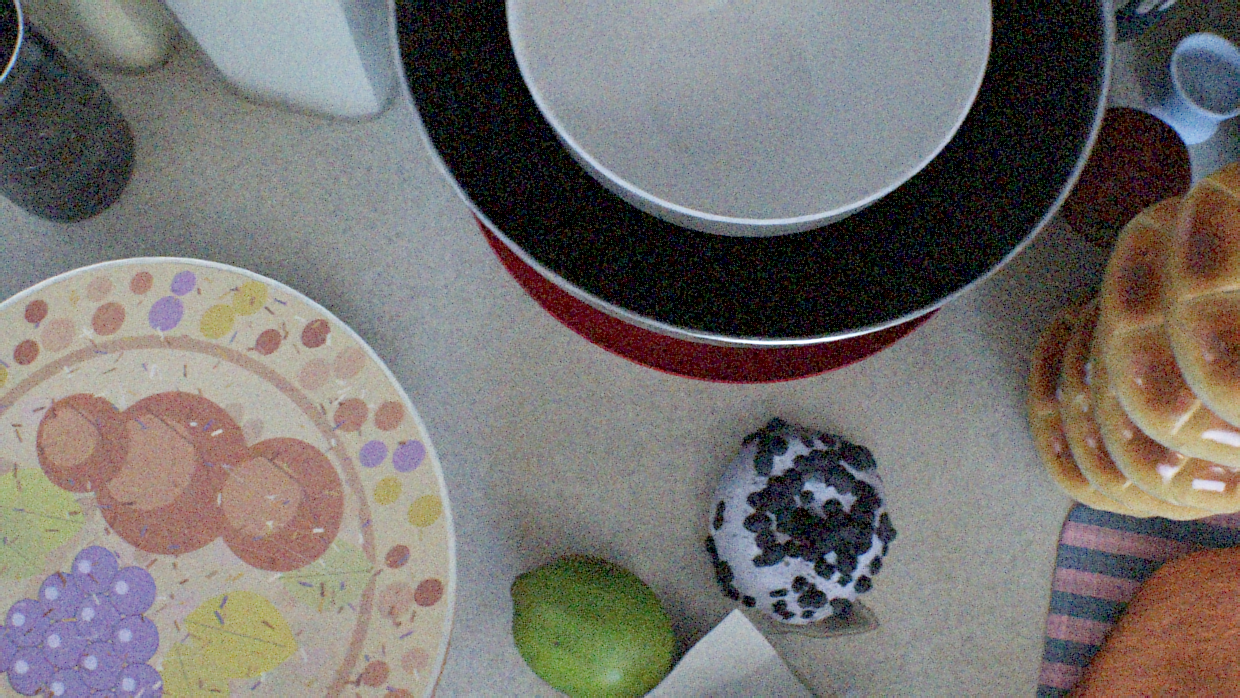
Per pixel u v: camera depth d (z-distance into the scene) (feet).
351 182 1.933
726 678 1.716
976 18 1.643
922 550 1.824
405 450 1.679
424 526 1.658
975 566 1.820
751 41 1.944
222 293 1.724
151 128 1.949
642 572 1.812
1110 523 1.829
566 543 1.819
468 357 1.876
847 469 1.750
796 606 1.718
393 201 1.927
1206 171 1.961
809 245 1.854
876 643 1.794
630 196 1.597
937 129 1.662
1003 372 1.883
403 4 1.601
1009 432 1.864
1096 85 1.575
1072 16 1.671
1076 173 1.522
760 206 1.830
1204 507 1.515
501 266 1.907
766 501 1.724
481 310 1.892
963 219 1.750
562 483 1.838
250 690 1.638
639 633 1.626
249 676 1.642
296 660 1.647
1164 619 1.721
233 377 1.719
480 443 1.849
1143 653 1.730
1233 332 1.268
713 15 1.953
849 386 1.875
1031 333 1.897
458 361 1.875
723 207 1.830
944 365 1.884
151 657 1.645
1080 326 1.693
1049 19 1.724
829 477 1.737
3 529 1.680
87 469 1.700
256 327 1.719
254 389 1.716
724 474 1.788
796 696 1.748
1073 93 1.647
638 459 1.847
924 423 1.865
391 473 1.677
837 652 1.791
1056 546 1.827
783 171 1.877
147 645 1.649
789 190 1.847
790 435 1.768
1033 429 1.800
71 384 1.715
